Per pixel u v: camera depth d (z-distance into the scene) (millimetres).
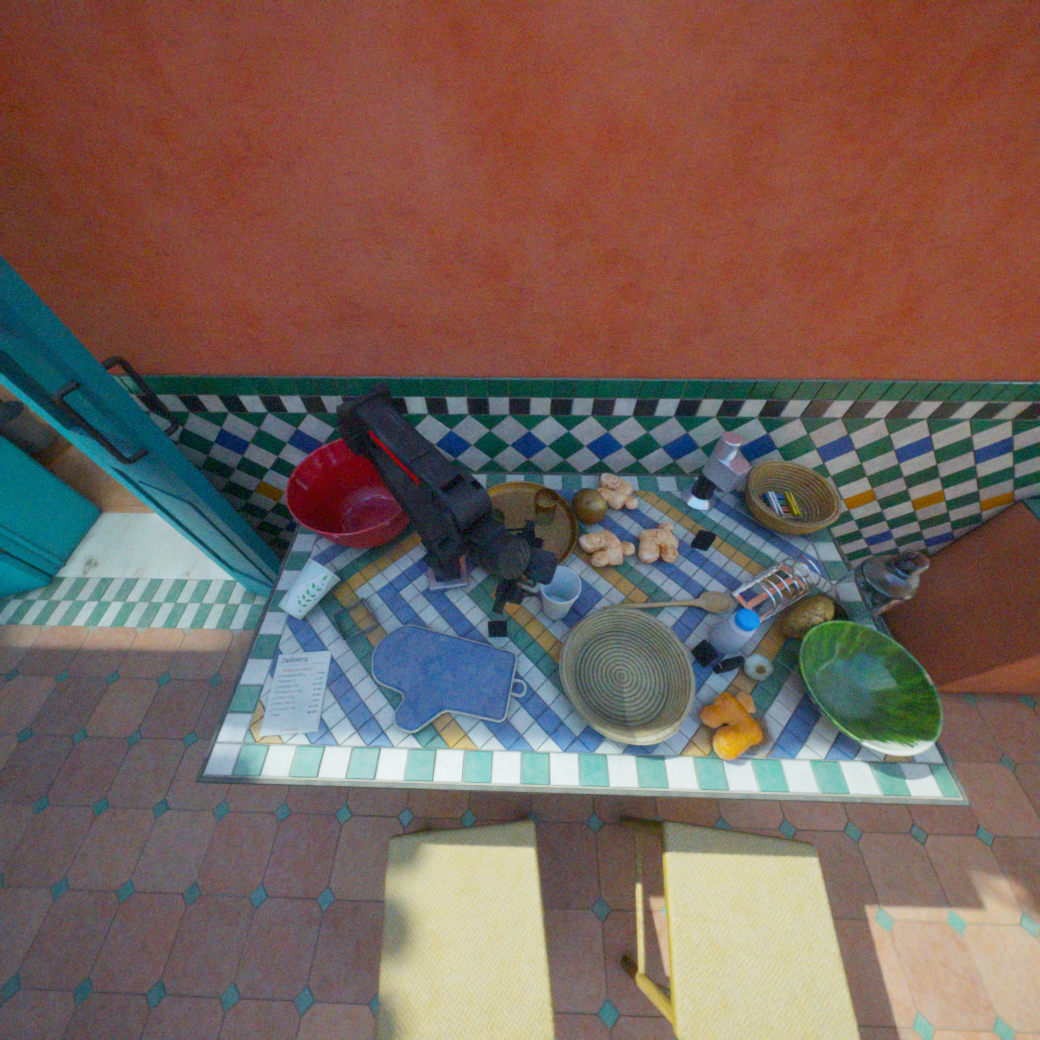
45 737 1417
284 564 933
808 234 676
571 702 705
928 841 1230
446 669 771
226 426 1043
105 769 1360
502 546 558
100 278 762
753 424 993
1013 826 1248
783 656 801
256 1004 1055
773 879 848
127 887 1188
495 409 976
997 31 499
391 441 602
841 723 688
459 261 723
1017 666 1208
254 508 1325
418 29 510
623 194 639
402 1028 737
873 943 1107
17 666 1560
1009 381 883
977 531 1296
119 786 1332
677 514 1001
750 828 1254
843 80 535
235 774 697
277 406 986
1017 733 1393
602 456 1094
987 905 1147
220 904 1166
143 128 591
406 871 861
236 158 616
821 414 963
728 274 728
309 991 1067
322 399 967
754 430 1008
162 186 646
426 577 909
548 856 1219
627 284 746
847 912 1142
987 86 536
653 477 1071
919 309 769
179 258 731
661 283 743
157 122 586
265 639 832
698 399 939
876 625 836
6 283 585
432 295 771
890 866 1198
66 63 541
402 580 905
